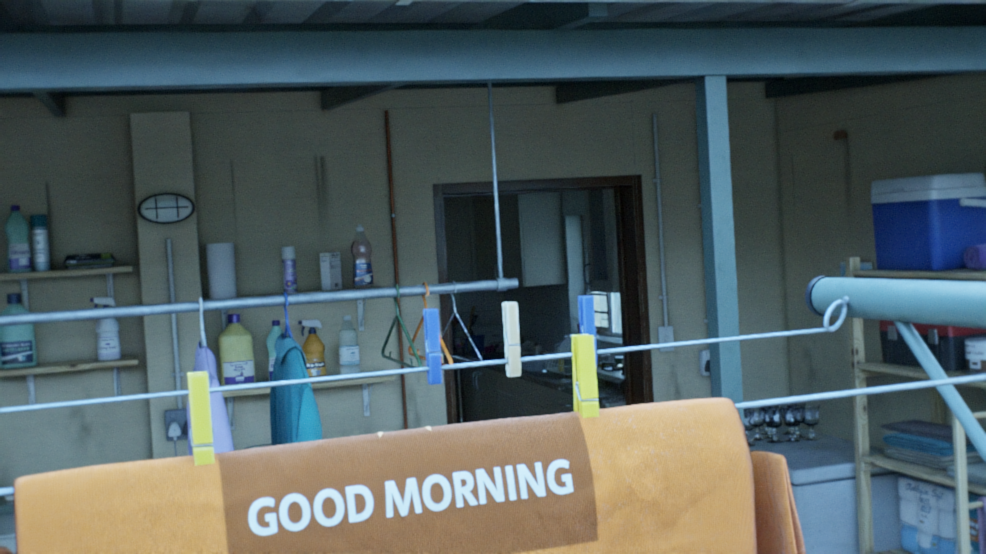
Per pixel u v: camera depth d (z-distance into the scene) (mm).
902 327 1224
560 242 8758
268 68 2263
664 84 4417
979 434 1128
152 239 4767
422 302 5333
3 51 2126
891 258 4498
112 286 4938
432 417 5353
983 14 2784
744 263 5804
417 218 5321
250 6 3088
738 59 2555
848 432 5424
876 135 5078
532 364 8598
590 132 5559
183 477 687
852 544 4776
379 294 2813
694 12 3379
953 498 4386
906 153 4893
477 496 726
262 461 702
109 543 665
